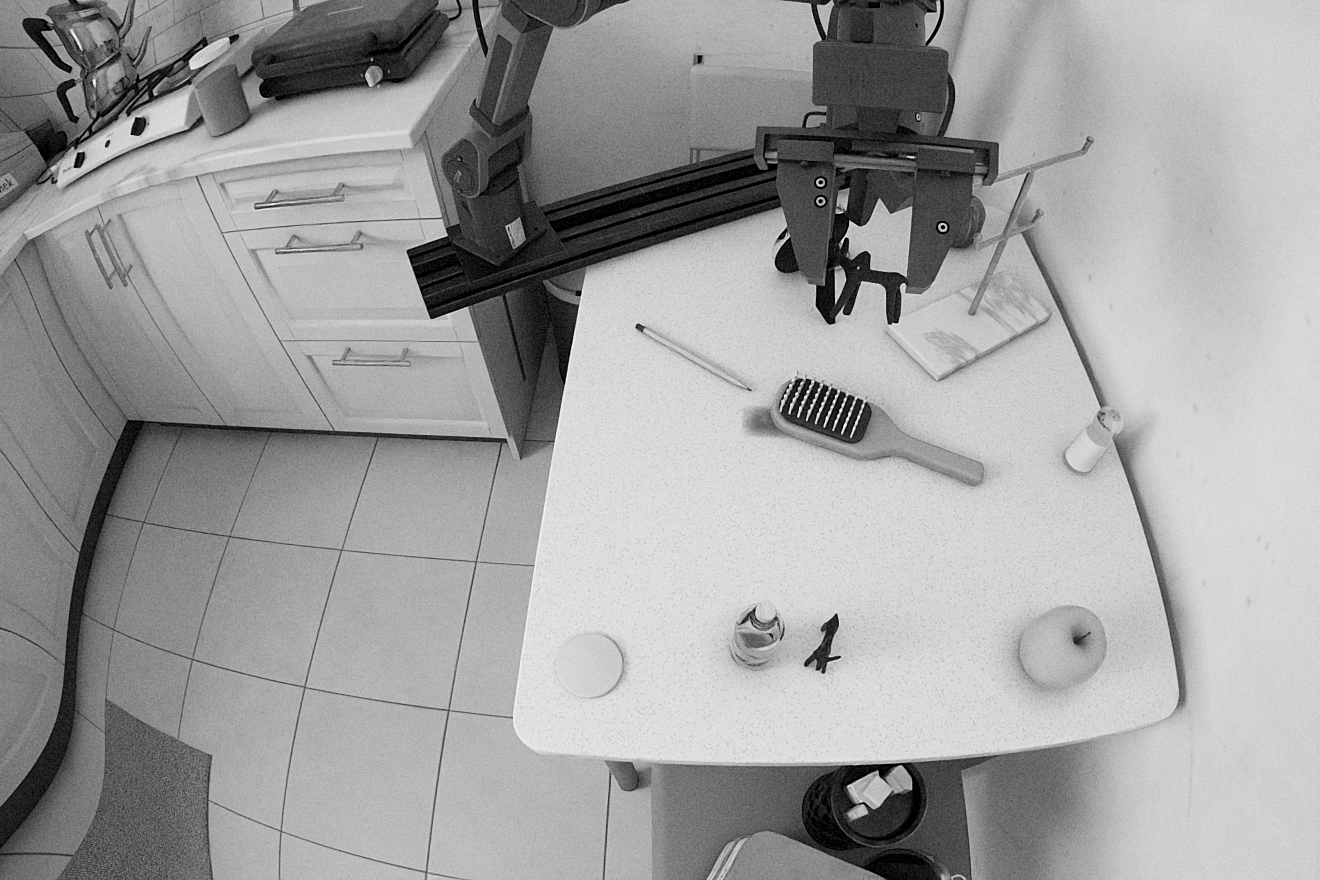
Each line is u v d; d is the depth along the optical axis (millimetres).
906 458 678
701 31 1187
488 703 1230
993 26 983
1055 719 508
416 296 1125
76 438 1257
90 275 1055
